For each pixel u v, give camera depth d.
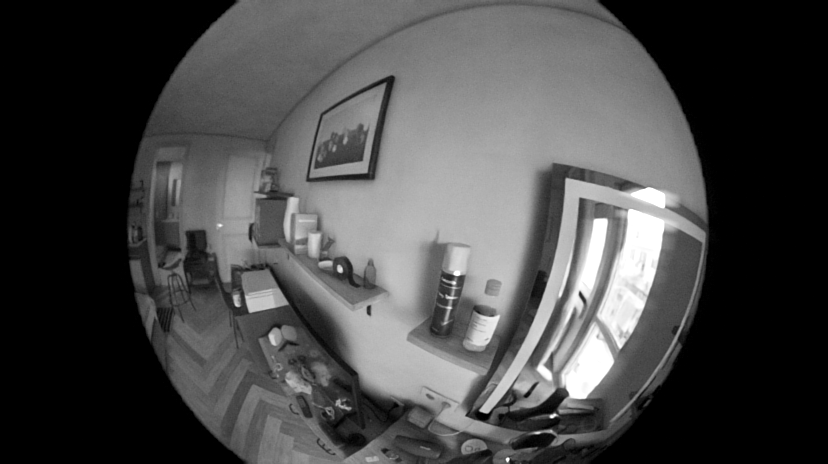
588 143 0.247
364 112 0.622
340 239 0.727
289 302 0.667
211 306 1.181
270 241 1.022
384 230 0.579
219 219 1.714
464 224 0.432
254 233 1.110
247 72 0.537
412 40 0.497
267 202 0.961
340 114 0.729
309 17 0.313
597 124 0.221
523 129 0.335
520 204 0.356
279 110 1.333
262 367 0.846
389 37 0.576
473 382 0.408
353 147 0.653
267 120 1.504
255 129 1.680
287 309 0.698
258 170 2.204
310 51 0.608
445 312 0.359
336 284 0.549
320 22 0.381
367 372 0.700
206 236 1.556
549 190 0.317
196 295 1.105
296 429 0.482
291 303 0.665
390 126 0.560
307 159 0.961
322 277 0.574
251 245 2.301
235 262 2.034
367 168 0.603
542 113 0.302
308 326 0.559
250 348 0.794
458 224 0.441
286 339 0.892
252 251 2.323
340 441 0.344
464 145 0.422
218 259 1.788
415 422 0.444
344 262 0.570
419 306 0.512
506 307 0.373
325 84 0.927
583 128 0.248
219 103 0.699
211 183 1.521
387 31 0.546
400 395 0.584
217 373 0.458
